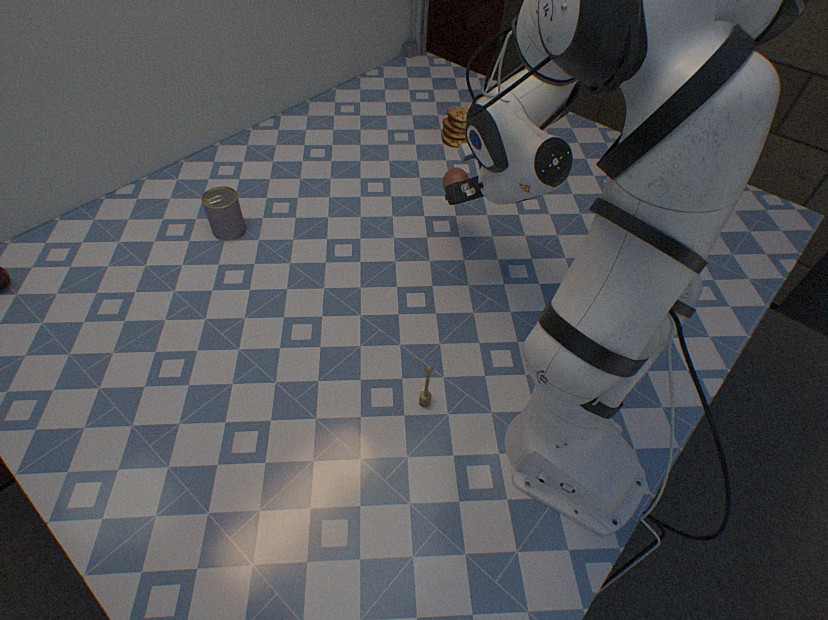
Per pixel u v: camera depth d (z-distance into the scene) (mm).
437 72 1718
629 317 519
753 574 1467
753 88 384
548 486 820
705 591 1436
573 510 800
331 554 759
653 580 1449
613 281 513
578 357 534
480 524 792
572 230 1231
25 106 1053
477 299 1083
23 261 1119
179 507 797
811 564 1490
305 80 1537
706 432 1742
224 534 773
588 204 1295
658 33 401
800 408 1812
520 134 777
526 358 585
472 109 769
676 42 406
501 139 789
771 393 1847
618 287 512
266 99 1469
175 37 1198
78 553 753
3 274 1046
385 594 728
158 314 1036
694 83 387
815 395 1847
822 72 1620
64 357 966
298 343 999
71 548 757
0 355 965
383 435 881
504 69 2338
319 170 1357
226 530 777
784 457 1694
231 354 979
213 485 820
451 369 970
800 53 1630
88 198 1242
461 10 1992
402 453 861
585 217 1262
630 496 816
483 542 775
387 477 834
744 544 1517
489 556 763
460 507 807
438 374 962
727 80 385
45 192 1165
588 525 787
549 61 547
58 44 1040
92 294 1065
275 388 934
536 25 563
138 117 1229
